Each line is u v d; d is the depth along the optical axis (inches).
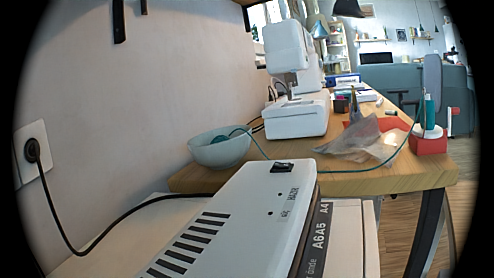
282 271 5.45
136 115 18.21
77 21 11.37
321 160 16.05
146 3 17.51
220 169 18.78
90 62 13.30
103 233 12.62
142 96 18.87
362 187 12.18
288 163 10.85
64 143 11.34
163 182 21.00
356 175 12.58
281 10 82.05
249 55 42.16
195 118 26.35
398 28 161.10
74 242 11.13
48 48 9.22
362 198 35.97
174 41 22.89
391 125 19.39
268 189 9.33
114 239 12.32
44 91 9.44
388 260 35.21
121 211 15.96
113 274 9.04
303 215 7.99
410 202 48.57
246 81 40.21
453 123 67.07
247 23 41.21
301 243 7.74
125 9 16.04
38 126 8.83
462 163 50.37
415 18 146.70
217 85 31.15
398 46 167.35
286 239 6.23
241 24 39.56
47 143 9.59
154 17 19.74
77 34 11.65
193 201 16.20
